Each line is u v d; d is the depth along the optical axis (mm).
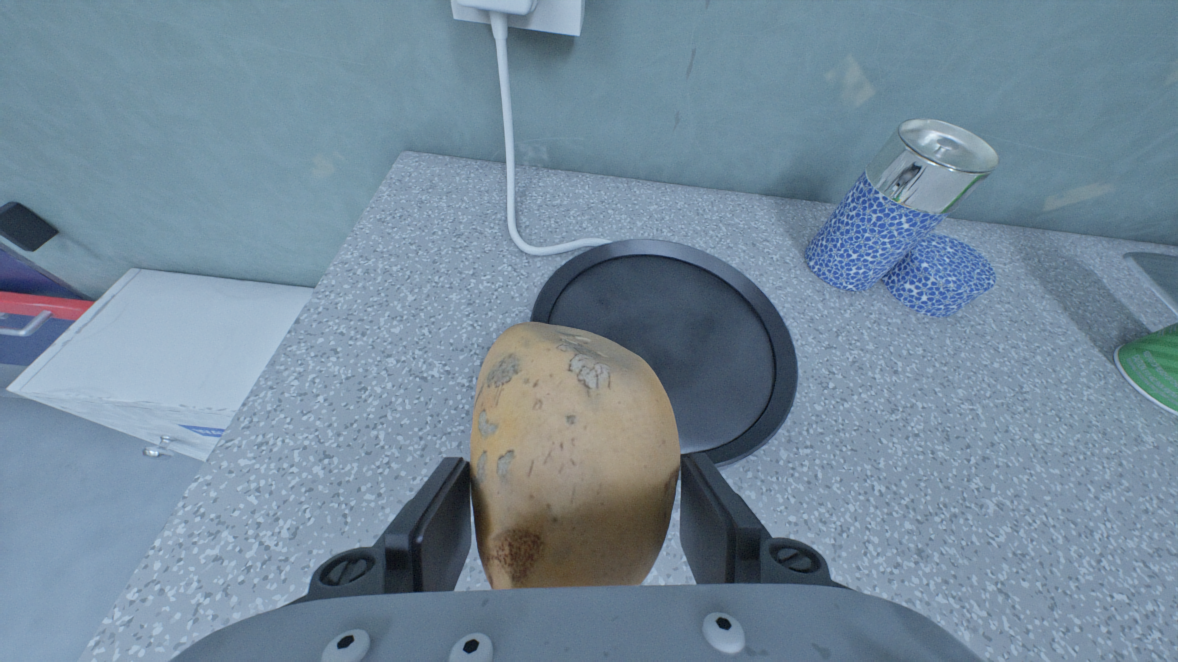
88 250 551
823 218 380
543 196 361
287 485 207
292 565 187
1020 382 289
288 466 212
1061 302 342
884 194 265
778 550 83
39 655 800
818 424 254
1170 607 212
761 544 90
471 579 191
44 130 396
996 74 295
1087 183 360
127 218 492
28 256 573
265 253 528
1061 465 254
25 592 852
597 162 379
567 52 304
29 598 847
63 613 839
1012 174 359
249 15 299
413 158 376
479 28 295
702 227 356
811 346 290
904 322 312
